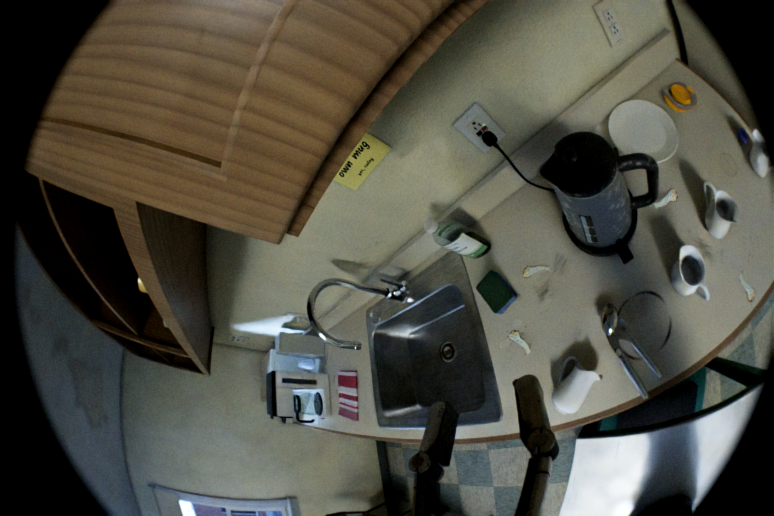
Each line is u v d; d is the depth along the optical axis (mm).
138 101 53
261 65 67
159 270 206
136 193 90
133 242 145
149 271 189
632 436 214
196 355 570
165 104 64
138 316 472
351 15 58
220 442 1107
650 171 197
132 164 74
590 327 370
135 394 799
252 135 93
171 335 577
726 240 123
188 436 956
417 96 382
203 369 839
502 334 535
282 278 842
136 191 89
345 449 1696
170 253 285
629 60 232
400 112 408
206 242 605
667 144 241
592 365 342
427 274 799
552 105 393
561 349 408
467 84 365
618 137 350
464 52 309
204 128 86
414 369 960
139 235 142
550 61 304
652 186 220
